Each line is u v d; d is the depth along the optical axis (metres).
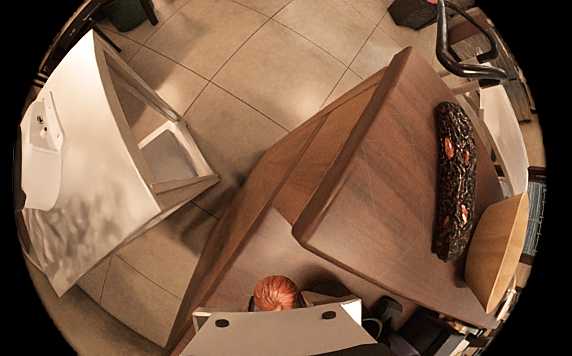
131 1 0.675
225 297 0.244
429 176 0.136
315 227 0.122
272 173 0.382
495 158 1.512
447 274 0.150
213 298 0.242
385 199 0.129
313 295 0.137
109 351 0.669
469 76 0.248
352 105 0.186
